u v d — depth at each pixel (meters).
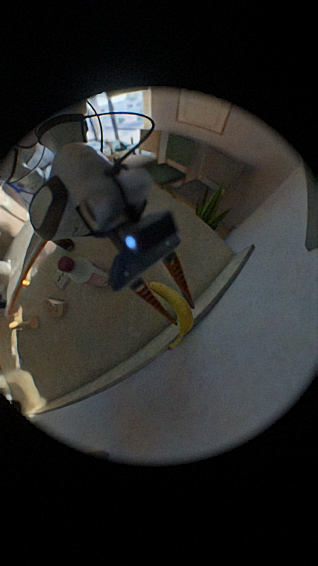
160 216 0.077
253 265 0.217
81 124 0.062
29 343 0.297
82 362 0.298
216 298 0.246
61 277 0.344
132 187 0.074
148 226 0.076
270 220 0.287
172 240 0.168
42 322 0.323
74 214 0.131
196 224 0.396
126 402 0.123
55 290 0.349
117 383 0.204
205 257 0.370
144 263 0.157
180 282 0.194
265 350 0.064
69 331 0.321
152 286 0.278
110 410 0.113
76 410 0.137
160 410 0.081
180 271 0.197
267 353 0.059
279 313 0.078
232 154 0.562
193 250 0.375
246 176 0.648
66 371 0.285
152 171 1.024
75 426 0.075
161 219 0.079
